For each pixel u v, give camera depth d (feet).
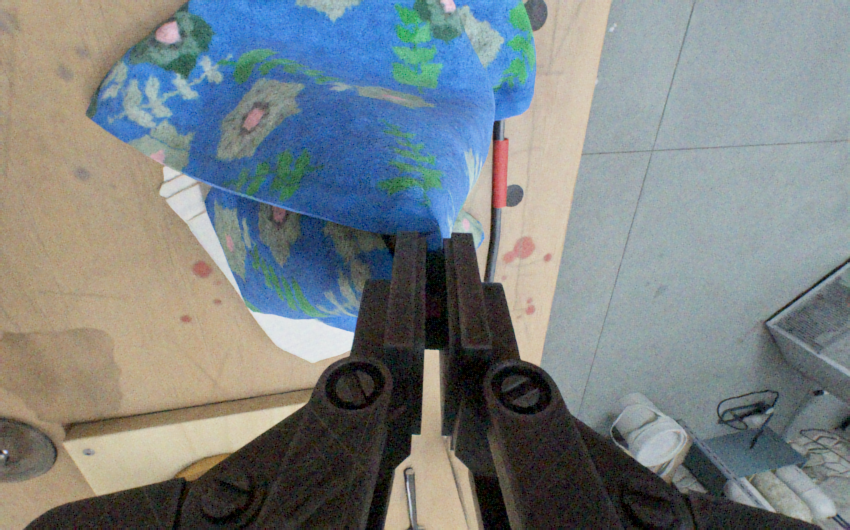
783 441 7.755
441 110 0.608
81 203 0.820
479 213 1.027
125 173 0.810
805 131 4.763
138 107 0.659
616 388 6.401
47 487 1.155
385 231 0.373
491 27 0.747
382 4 0.688
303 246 0.531
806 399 7.897
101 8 0.682
